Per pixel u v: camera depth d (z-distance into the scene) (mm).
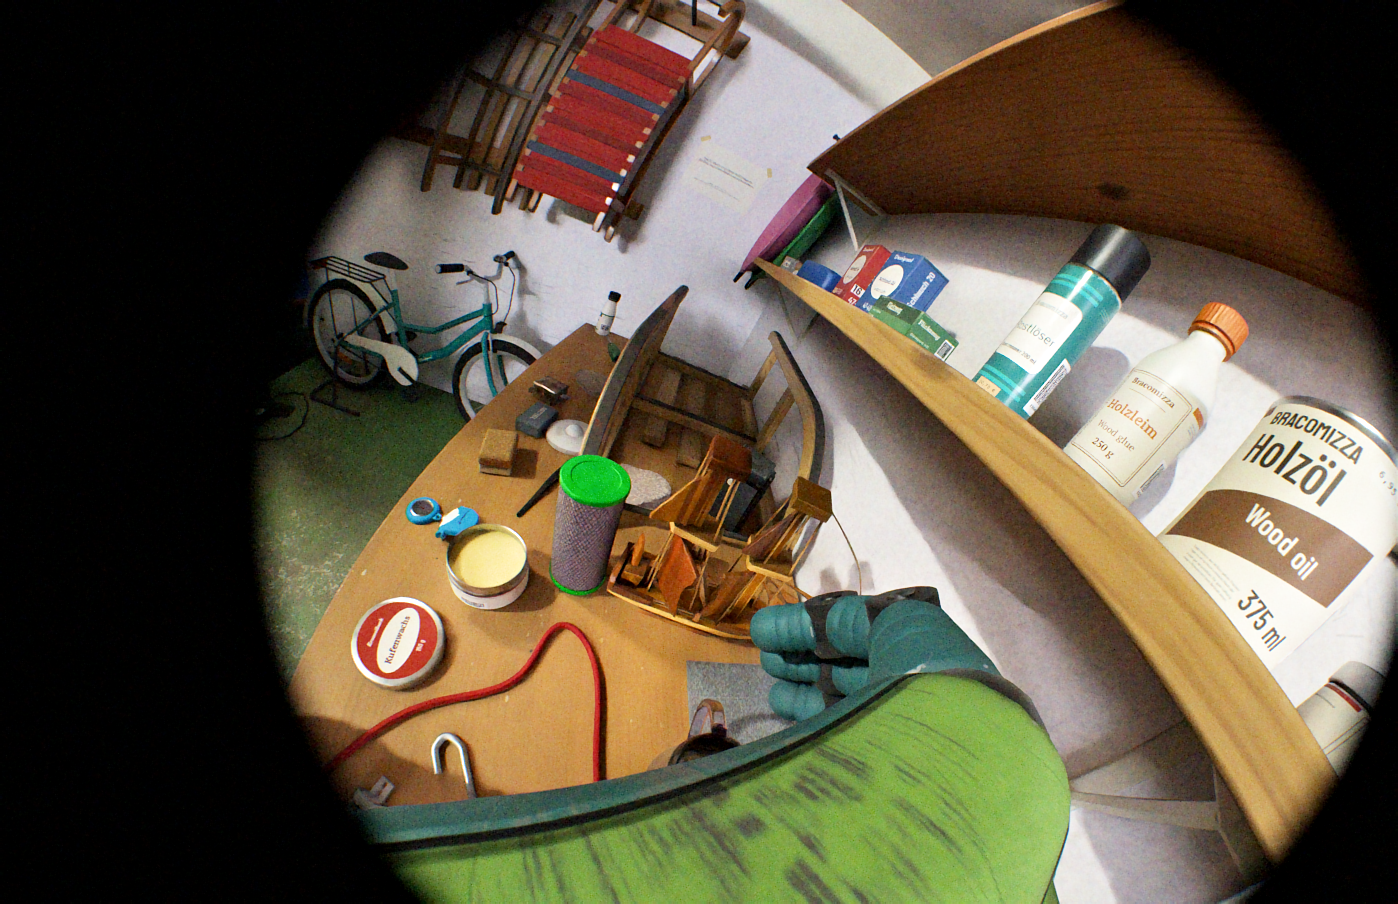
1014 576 290
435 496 271
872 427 530
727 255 1241
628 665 308
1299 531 60
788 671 88
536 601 289
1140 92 100
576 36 386
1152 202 186
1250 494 79
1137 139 139
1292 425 68
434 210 645
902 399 490
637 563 329
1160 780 139
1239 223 127
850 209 976
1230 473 92
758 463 530
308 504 443
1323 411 56
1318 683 82
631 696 286
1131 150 153
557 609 300
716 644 393
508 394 452
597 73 482
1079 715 204
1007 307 370
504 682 212
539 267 1001
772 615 76
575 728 230
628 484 295
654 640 348
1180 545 101
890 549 428
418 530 235
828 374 707
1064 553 86
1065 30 89
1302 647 97
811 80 812
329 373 604
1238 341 117
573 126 562
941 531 373
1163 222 196
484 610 244
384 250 615
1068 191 260
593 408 573
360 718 106
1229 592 76
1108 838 144
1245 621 70
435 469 288
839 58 759
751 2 534
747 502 525
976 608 311
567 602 313
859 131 392
